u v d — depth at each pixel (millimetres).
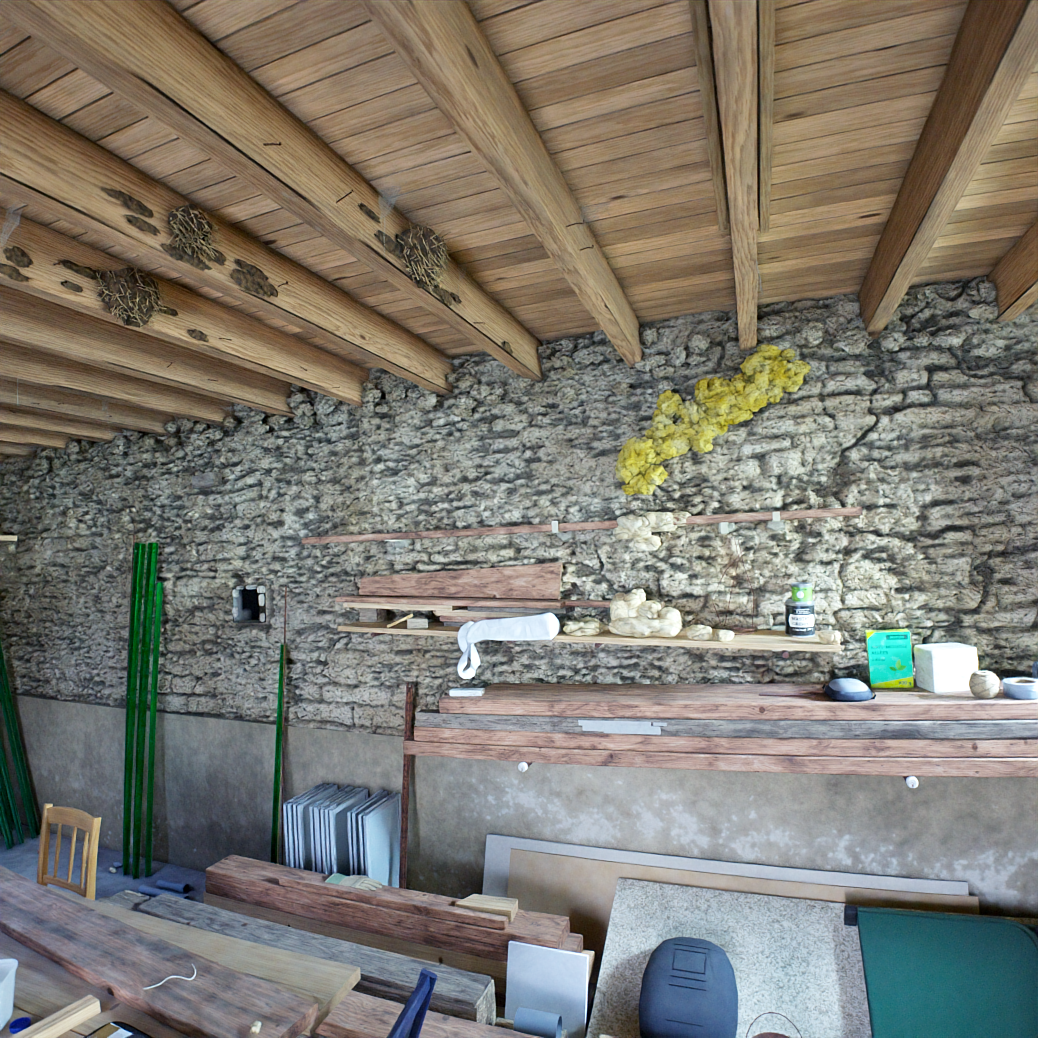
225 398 3081
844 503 2532
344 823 3004
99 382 2899
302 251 2031
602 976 2291
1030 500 2268
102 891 3369
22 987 1479
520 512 3028
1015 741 1950
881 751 2095
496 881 2865
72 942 1631
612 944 2399
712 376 2706
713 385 2638
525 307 2601
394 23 918
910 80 1309
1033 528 2260
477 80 1125
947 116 1299
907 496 2424
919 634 2410
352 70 1257
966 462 2383
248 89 1237
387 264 1741
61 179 1333
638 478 2738
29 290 1743
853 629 2488
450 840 3038
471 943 2409
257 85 1262
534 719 2544
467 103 1106
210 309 2349
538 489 2996
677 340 2769
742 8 905
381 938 2558
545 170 1518
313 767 3346
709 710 2309
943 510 2377
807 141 1539
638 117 1443
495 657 3036
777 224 1963
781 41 1208
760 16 931
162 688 3774
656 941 2373
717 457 2692
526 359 2811
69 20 872
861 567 2463
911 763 2052
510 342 2626
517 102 1340
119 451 3964
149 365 2628
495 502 3065
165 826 3734
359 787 3237
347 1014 2080
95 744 3984
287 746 3413
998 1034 1756
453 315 2142
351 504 3366
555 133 1495
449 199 1769
